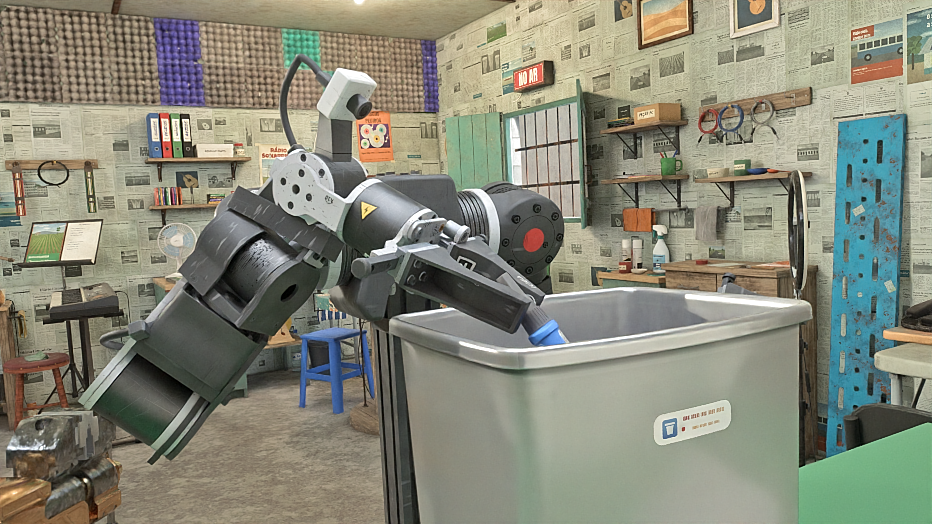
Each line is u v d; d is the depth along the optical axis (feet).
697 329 1.403
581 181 12.724
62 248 14.290
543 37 14.972
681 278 11.018
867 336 9.129
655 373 1.393
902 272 8.940
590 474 1.351
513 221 2.644
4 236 14.428
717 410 1.474
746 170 10.446
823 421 10.068
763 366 1.549
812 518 2.659
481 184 16.971
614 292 2.200
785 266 9.810
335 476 10.290
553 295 2.134
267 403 14.455
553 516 1.332
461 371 1.488
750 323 1.476
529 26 15.371
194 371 1.695
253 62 16.711
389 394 2.577
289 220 1.736
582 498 1.348
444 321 1.946
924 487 2.879
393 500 2.632
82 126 15.051
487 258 1.690
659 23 12.095
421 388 1.713
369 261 1.444
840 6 9.348
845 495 2.842
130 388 1.687
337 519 8.853
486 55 16.985
